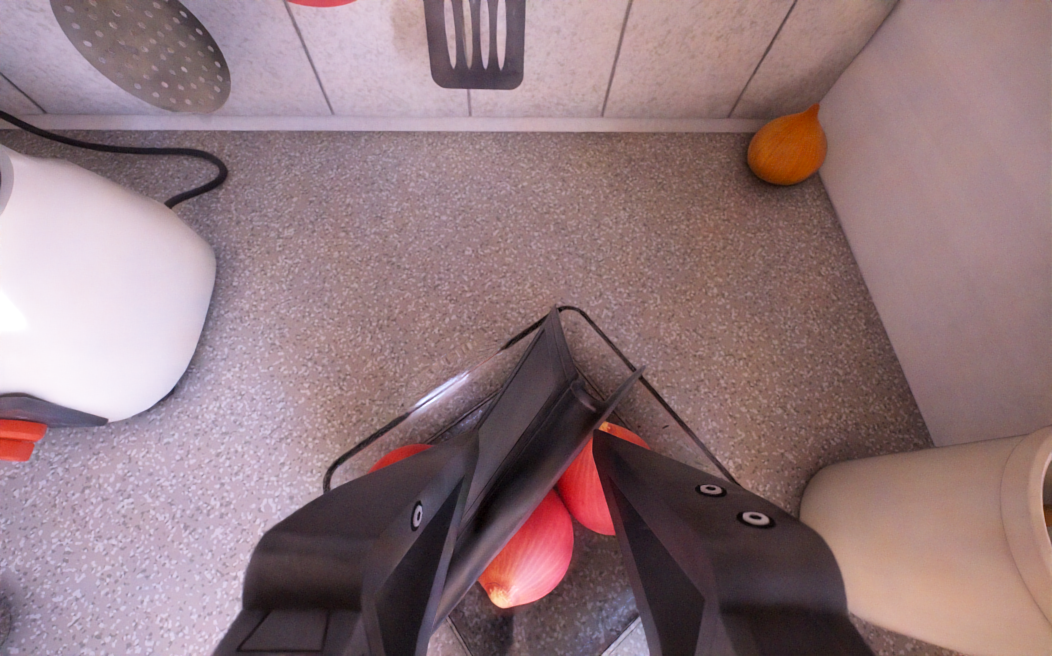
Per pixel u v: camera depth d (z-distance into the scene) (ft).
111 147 1.387
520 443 0.391
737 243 1.402
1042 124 0.919
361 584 0.209
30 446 0.953
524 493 0.359
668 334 1.255
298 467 1.061
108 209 0.936
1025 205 0.952
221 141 1.486
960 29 1.076
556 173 1.492
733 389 1.194
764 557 0.208
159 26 0.992
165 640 0.909
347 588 0.209
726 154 1.565
